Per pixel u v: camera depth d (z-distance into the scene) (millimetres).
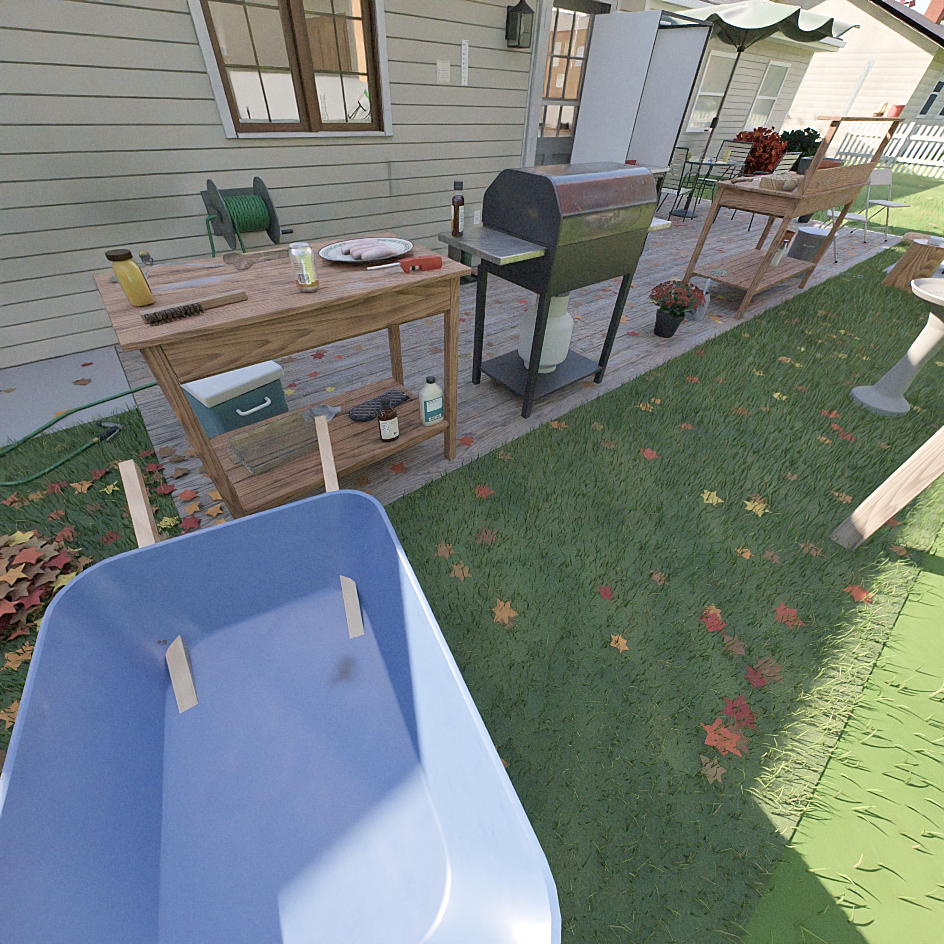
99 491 1761
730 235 5711
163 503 1761
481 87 3336
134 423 2156
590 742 1169
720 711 1225
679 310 3040
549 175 1620
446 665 701
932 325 2219
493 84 3382
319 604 1018
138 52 2158
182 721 823
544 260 1770
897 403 2452
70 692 691
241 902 645
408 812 732
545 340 2269
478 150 3615
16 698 1164
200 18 2207
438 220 3747
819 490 1970
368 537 985
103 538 1614
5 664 1259
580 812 1054
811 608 1508
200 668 898
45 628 714
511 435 2203
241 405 1861
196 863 675
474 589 1513
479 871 618
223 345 1097
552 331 2232
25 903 510
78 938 535
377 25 2688
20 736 598
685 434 2265
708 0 7005
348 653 933
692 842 1020
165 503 1762
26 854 535
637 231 1982
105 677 760
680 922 920
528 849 534
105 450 1994
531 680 1280
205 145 2513
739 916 928
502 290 3803
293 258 1135
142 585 857
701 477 2011
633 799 1078
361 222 3336
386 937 624
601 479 1911
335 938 621
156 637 881
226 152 2591
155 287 1193
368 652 936
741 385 2661
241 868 672
